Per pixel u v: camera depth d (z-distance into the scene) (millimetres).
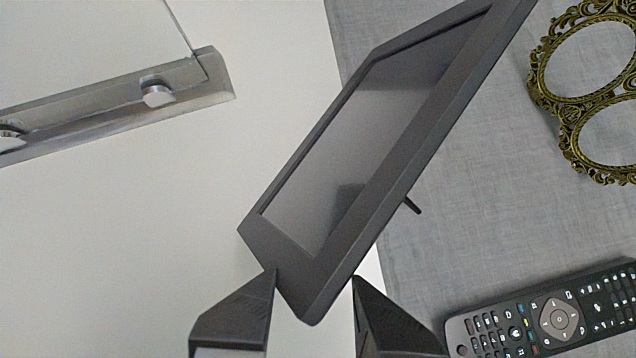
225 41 308
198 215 281
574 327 258
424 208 291
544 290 264
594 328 260
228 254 277
